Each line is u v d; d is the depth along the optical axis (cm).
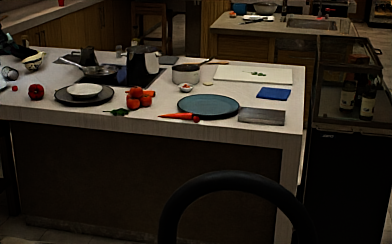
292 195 67.8
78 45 550.7
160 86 270.1
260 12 489.3
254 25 446.2
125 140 264.7
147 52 298.6
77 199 285.5
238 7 488.4
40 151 278.7
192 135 224.2
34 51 313.4
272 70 299.6
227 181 67.8
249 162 254.4
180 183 267.3
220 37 437.8
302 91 267.7
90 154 272.4
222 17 479.7
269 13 489.0
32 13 469.7
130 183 273.9
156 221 279.7
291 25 486.4
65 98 246.3
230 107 239.3
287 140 215.7
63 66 302.6
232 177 67.8
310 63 427.5
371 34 864.6
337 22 471.3
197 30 660.1
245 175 67.7
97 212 285.9
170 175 266.8
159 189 271.5
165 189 270.7
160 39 685.4
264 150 250.3
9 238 142.3
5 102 241.7
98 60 316.9
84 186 281.1
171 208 71.2
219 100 248.1
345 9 611.2
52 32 489.3
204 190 68.9
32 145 278.3
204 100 248.0
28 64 286.4
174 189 269.5
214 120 225.9
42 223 300.7
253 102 249.6
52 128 271.4
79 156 274.4
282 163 220.1
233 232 271.8
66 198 286.9
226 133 220.4
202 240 278.0
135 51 297.0
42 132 273.7
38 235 294.4
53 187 286.0
